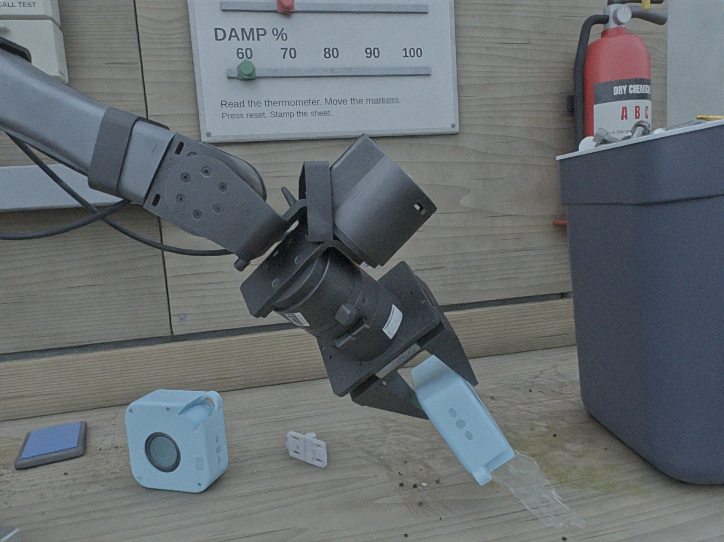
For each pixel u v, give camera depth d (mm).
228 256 898
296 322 373
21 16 754
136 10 829
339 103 898
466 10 941
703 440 498
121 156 344
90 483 614
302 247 360
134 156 346
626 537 457
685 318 486
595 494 525
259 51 861
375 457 632
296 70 872
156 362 871
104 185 348
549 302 1017
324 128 897
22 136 359
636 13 917
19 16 753
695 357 488
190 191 343
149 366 869
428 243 973
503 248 1006
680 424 506
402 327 410
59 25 799
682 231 475
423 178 957
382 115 916
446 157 962
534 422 699
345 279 368
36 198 759
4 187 749
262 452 664
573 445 629
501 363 956
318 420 753
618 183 525
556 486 544
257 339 902
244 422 763
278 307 366
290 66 874
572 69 997
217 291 901
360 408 787
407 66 916
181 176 342
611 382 599
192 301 894
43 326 848
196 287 893
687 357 491
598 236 583
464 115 961
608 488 534
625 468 570
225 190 343
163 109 851
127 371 862
